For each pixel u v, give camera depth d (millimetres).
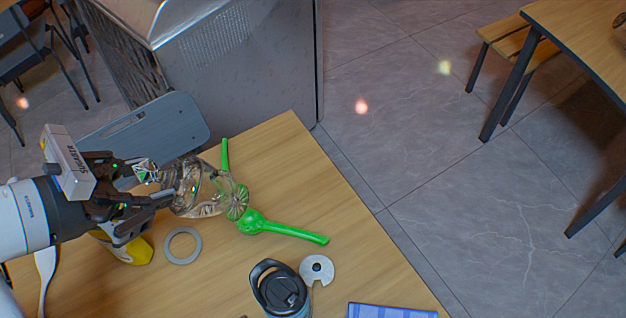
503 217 1562
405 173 1692
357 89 1968
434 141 1785
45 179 333
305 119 1685
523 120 1854
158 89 1122
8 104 2000
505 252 1474
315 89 1642
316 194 799
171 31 900
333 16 2311
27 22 1394
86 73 1841
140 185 813
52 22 2469
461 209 1589
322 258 717
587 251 1448
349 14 2322
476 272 1434
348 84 1988
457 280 1420
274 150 860
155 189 807
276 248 735
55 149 320
